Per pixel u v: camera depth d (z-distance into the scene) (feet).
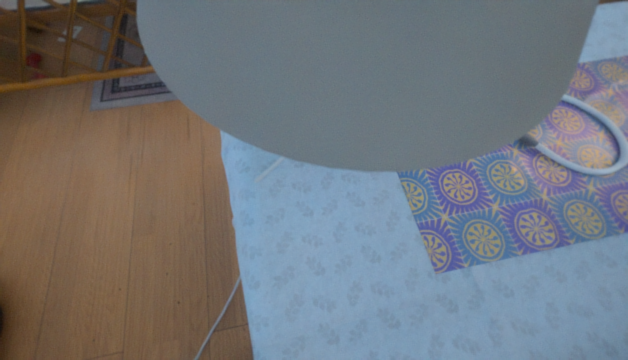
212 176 2.483
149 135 2.663
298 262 0.930
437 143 0.426
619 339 0.830
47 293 2.045
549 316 0.869
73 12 1.962
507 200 1.042
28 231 2.243
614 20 1.497
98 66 3.020
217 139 2.655
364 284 0.909
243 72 0.404
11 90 2.443
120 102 2.807
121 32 3.263
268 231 0.952
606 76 1.333
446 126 0.410
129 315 1.990
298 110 0.406
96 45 3.191
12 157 2.537
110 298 2.036
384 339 0.840
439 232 0.986
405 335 0.846
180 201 2.374
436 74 0.361
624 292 0.904
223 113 0.461
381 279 0.916
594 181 1.084
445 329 0.853
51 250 2.180
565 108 1.242
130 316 1.987
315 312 0.869
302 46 0.355
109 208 2.338
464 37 0.337
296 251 0.946
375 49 0.342
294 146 0.443
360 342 0.837
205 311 2.008
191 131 2.691
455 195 1.050
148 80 2.942
